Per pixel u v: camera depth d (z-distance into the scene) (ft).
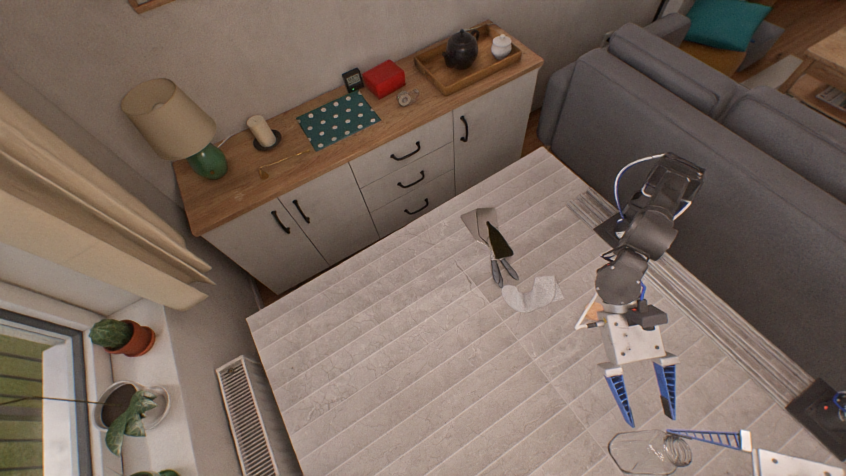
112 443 2.533
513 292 3.470
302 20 4.390
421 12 5.107
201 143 3.937
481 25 5.649
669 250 5.549
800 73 6.715
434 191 6.227
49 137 2.510
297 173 4.493
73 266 2.465
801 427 2.734
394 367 3.248
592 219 3.715
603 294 1.673
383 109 4.916
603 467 2.734
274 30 4.313
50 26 3.330
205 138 3.960
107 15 3.471
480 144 5.889
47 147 2.495
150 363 3.224
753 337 3.035
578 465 2.756
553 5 6.270
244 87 4.626
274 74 4.698
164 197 5.091
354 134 4.733
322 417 3.103
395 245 3.873
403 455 2.903
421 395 3.111
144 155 4.616
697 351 3.065
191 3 3.728
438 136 5.204
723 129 4.335
